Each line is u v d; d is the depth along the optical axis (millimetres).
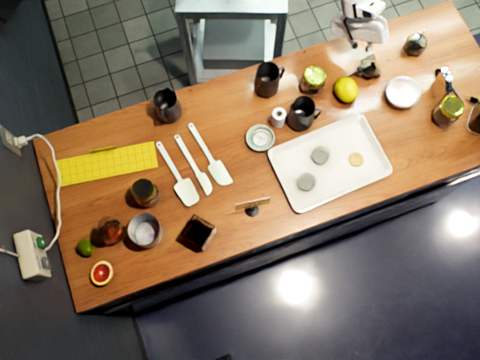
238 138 1666
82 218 1590
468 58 1745
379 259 2426
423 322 2332
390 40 1772
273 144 1657
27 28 2222
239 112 1695
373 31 1540
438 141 1651
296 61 1752
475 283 2383
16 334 1070
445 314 2342
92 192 1616
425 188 1838
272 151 1632
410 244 2446
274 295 2381
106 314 1858
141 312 2367
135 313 2292
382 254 2433
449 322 2330
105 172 1634
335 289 2385
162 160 1646
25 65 1956
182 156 1649
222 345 2315
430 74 1728
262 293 2385
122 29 2851
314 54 1760
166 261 1543
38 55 2253
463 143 1647
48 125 1986
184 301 2379
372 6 1486
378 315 2345
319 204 1569
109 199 1608
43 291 1312
